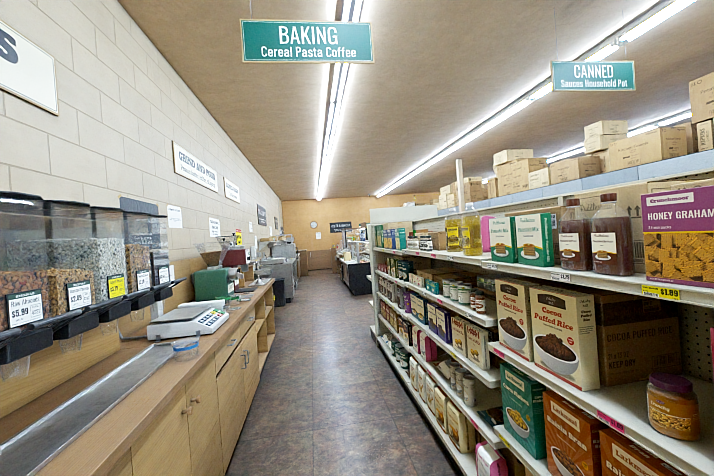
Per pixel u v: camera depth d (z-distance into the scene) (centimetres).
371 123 482.5
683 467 64.5
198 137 352.9
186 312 194.7
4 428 95.5
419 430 215.5
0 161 122.3
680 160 326.5
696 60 357.3
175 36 251.6
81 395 113.1
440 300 184.1
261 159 644.4
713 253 59.1
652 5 257.1
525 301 113.8
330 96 379.5
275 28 180.8
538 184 540.4
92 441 85.5
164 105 271.9
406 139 580.0
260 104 387.2
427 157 736.4
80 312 89.3
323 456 197.0
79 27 172.6
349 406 252.4
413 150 662.9
